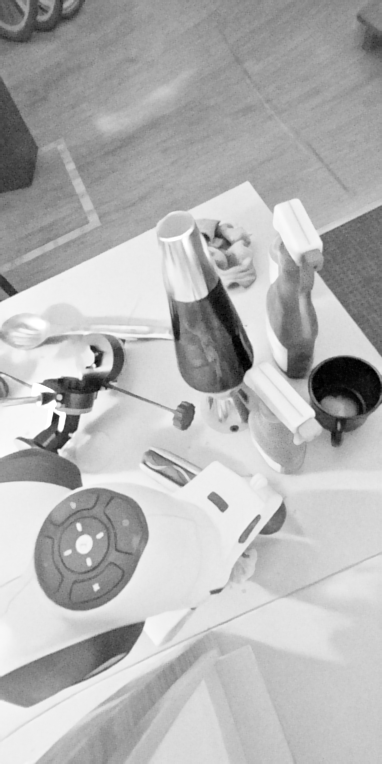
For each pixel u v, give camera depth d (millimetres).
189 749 260
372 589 498
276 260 594
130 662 523
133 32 2747
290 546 536
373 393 545
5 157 2206
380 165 1876
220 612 523
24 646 265
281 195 1937
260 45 2404
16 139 2251
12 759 518
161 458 591
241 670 394
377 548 514
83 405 604
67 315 777
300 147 2032
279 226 434
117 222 2109
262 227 757
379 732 455
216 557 334
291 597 513
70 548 246
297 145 2042
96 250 2063
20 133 2302
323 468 565
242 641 506
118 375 660
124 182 2219
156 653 522
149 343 711
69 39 2879
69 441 617
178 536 272
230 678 394
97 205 2193
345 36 2250
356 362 539
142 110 2433
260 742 374
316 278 688
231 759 332
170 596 271
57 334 764
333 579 511
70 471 360
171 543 262
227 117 2241
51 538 251
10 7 3132
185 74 2471
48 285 819
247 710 383
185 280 328
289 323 518
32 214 2281
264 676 488
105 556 244
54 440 608
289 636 498
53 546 253
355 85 2107
